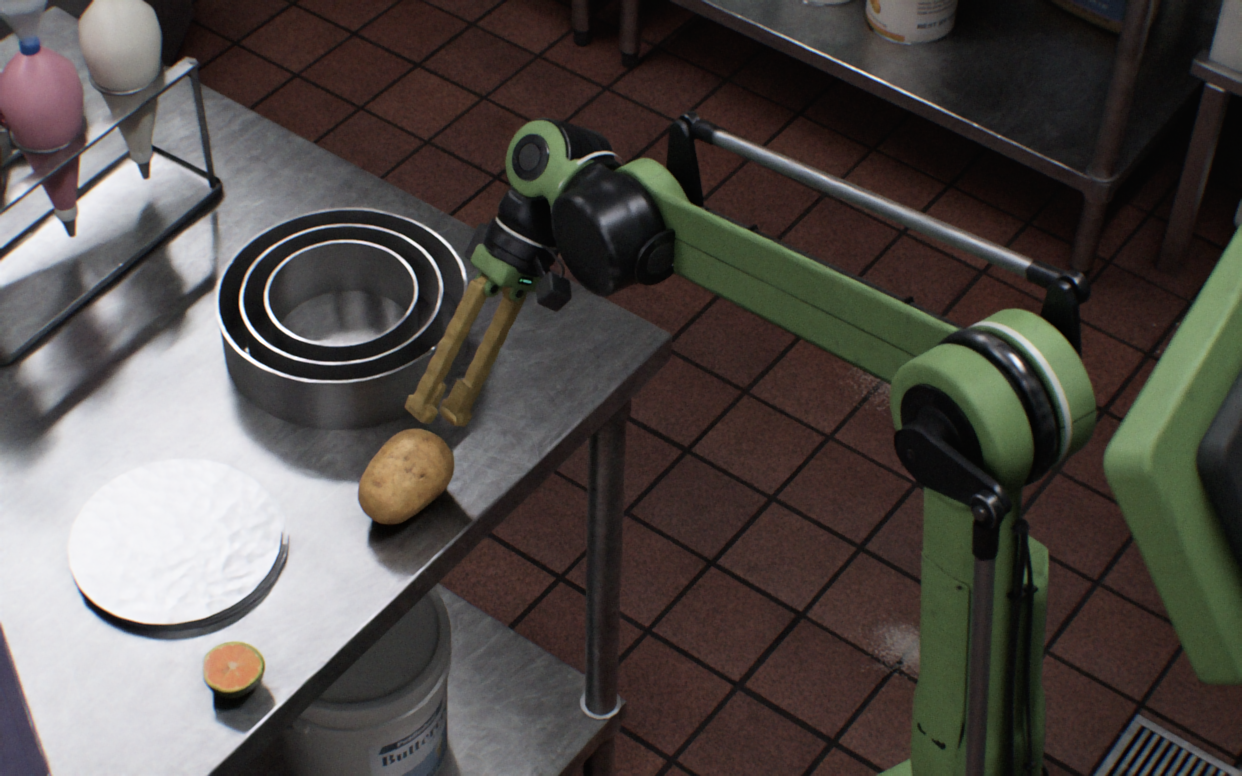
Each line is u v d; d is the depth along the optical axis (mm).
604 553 2433
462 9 4073
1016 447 1473
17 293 2237
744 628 3071
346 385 2067
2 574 1981
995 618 1601
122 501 2030
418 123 3837
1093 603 3107
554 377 2166
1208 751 2928
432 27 4033
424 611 2489
